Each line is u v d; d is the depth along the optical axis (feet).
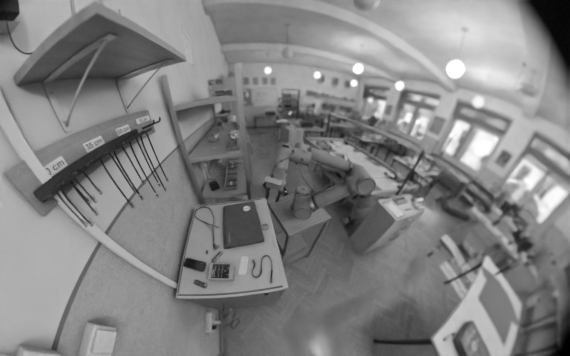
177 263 2.031
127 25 0.258
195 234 2.456
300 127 12.634
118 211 1.025
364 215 6.586
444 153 8.438
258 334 3.120
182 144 2.481
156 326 1.102
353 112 21.237
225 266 1.914
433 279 3.332
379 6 2.075
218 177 4.307
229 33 6.424
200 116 4.012
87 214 0.672
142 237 1.339
